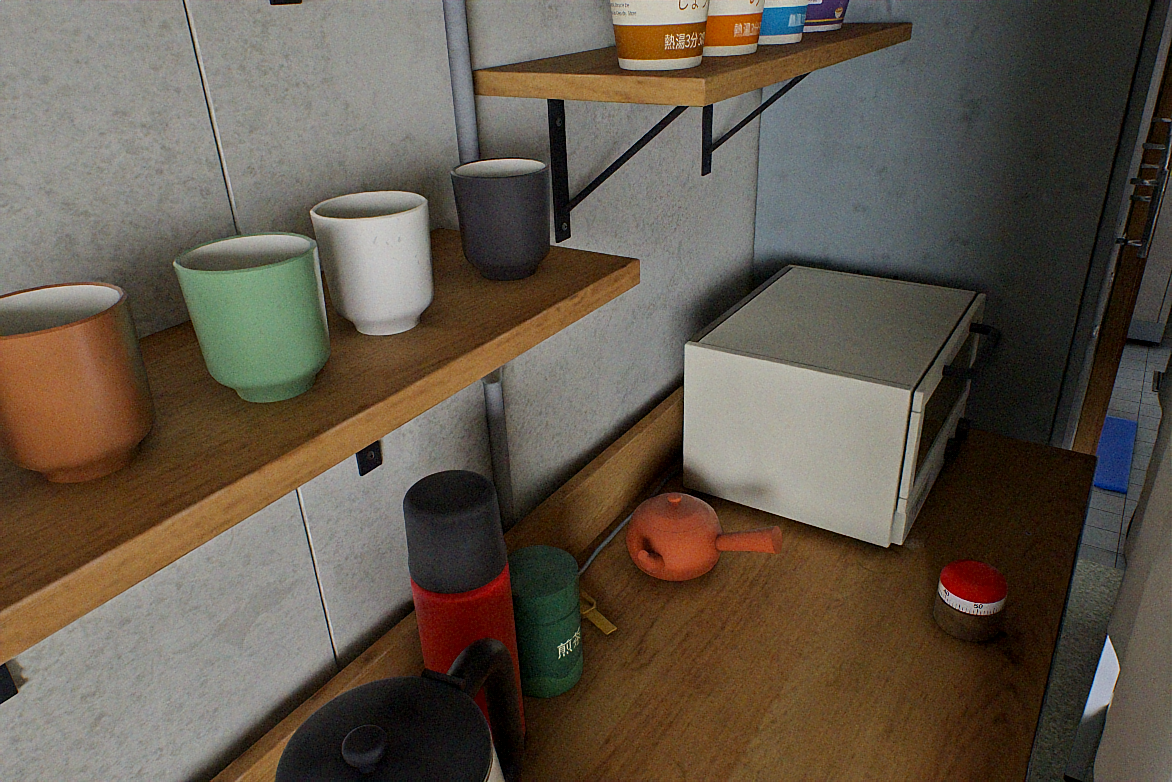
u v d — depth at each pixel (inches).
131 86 19.41
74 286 15.25
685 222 44.54
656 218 41.78
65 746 21.54
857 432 36.00
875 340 38.53
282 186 23.34
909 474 35.57
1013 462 44.33
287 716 26.24
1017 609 34.44
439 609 24.84
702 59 29.00
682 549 35.31
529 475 37.08
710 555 35.82
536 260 23.30
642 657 32.80
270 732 25.69
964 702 30.27
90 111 18.79
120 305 14.22
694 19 26.06
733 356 37.81
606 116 36.10
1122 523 94.55
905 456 35.35
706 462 41.03
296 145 23.43
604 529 40.34
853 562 37.48
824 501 38.28
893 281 45.40
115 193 19.63
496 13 29.03
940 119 44.06
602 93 26.15
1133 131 40.18
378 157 26.00
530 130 31.96
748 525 40.22
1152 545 28.46
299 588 27.13
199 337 16.63
